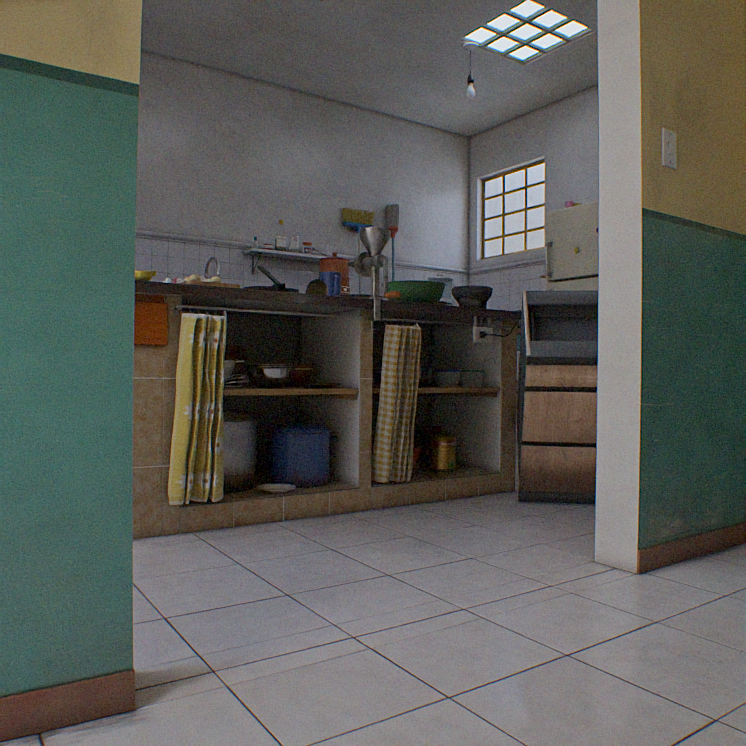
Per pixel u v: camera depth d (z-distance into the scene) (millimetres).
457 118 5497
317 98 5069
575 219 4065
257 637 1399
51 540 1016
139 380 2192
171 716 1066
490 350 3191
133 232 1083
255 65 4552
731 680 1200
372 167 5359
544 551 2101
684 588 1733
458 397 3382
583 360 2382
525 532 2351
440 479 2932
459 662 1289
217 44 4246
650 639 1398
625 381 1904
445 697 1148
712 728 1033
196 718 1062
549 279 4239
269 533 2299
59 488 1023
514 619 1518
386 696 1149
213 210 4615
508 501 2913
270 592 1689
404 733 1028
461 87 4881
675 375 1962
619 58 1920
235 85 4694
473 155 5900
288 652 1327
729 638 1396
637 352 1872
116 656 1071
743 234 2191
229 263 4677
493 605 1610
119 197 1070
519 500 2908
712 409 2083
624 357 1908
